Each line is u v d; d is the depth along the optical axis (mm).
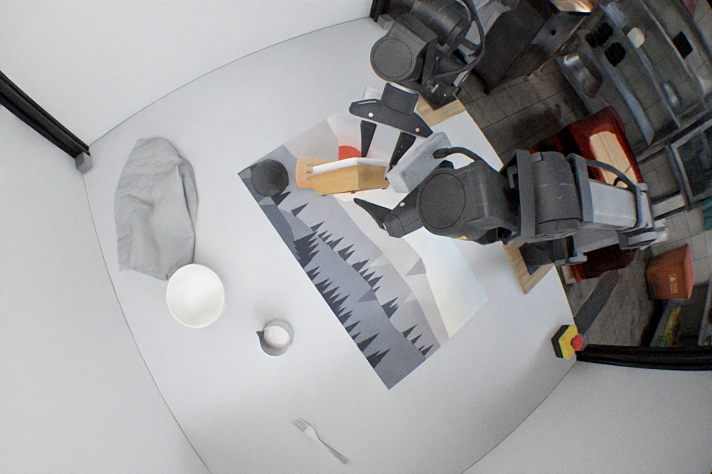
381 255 619
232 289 608
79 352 386
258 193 645
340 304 600
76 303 442
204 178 655
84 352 399
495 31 1199
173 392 562
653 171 1163
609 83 1295
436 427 544
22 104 385
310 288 608
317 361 579
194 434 543
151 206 633
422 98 685
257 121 683
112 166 665
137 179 655
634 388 281
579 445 311
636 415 221
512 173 225
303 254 620
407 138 413
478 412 547
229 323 594
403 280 609
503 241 239
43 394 259
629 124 1273
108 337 493
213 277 597
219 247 624
